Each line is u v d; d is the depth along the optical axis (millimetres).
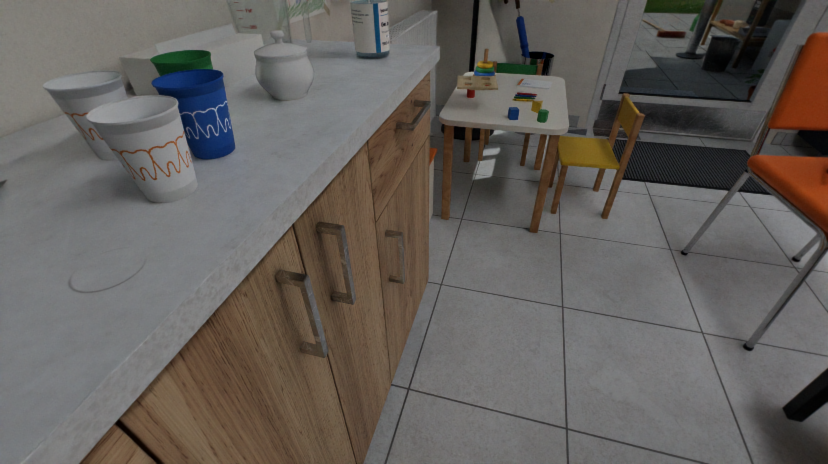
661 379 1148
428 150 1034
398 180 801
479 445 1006
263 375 417
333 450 672
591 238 1686
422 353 1231
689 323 1311
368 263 698
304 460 558
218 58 634
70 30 569
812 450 985
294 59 565
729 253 1595
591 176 2119
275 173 414
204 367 326
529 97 1650
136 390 242
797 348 1227
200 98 396
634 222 1775
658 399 1099
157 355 253
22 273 293
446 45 2577
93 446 220
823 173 1151
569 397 1107
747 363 1187
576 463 969
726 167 2172
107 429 227
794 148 2359
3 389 217
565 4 2266
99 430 222
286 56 556
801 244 1634
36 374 224
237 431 387
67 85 424
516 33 2424
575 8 2265
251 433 412
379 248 748
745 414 1061
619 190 1999
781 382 1135
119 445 258
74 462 211
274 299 415
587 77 2466
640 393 1114
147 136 325
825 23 2013
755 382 1136
